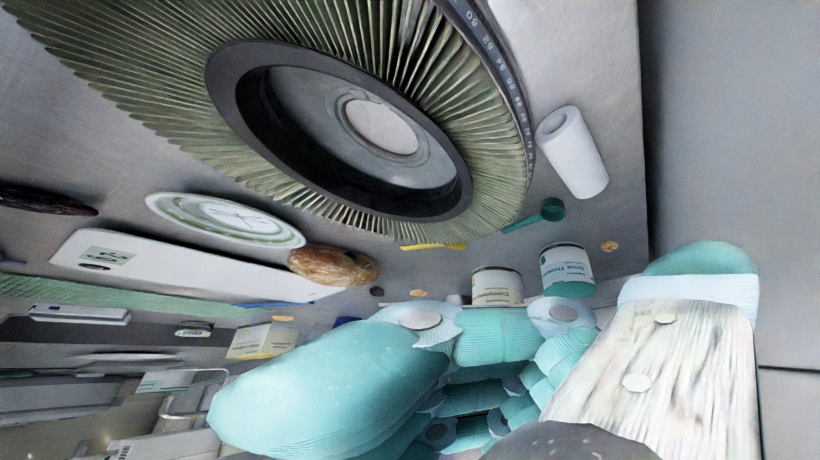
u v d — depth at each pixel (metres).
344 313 0.599
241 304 0.461
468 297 0.566
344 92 0.151
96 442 1.142
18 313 0.409
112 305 0.412
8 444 0.992
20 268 0.294
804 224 0.090
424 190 0.230
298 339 0.818
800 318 0.109
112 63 0.106
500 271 0.420
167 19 0.097
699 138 0.151
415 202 0.220
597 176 0.213
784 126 0.085
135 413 1.245
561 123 0.183
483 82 0.131
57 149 0.171
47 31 0.095
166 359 0.903
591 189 0.225
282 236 0.277
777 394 0.155
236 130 0.132
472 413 0.068
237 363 1.138
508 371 0.056
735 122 0.111
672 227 0.288
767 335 0.144
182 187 0.210
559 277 0.346
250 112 0.129
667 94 0.178
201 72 0.115
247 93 0.122
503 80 0.143
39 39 0.096
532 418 0.060
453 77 0.130
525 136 0.179
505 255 0.395
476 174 0.191
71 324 0.608
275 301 0.478
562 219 0.290
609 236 0.372
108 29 0.097
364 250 0.337
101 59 0.104
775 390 0.156
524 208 0.287
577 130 0.171
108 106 0.150
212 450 0.955
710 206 0.166
